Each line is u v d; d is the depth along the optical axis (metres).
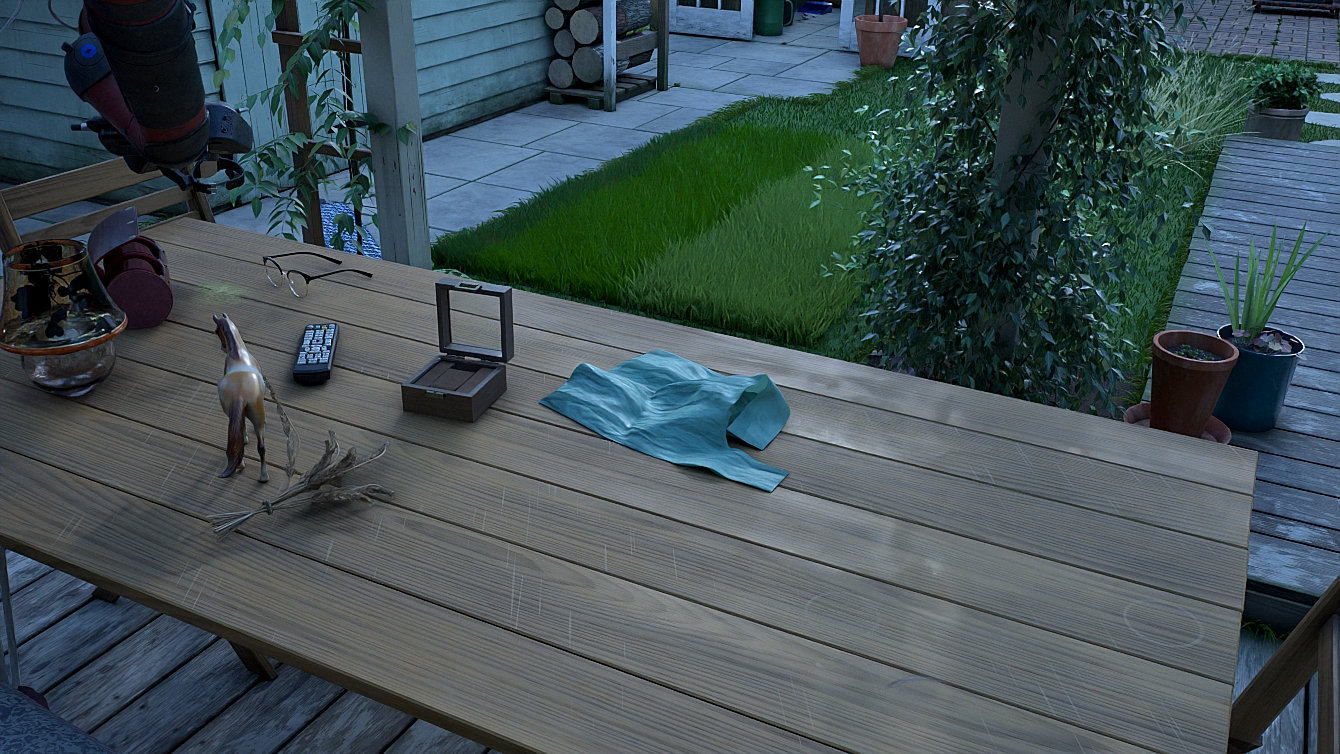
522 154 5.541
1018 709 1.064
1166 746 1.026
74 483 1.385
